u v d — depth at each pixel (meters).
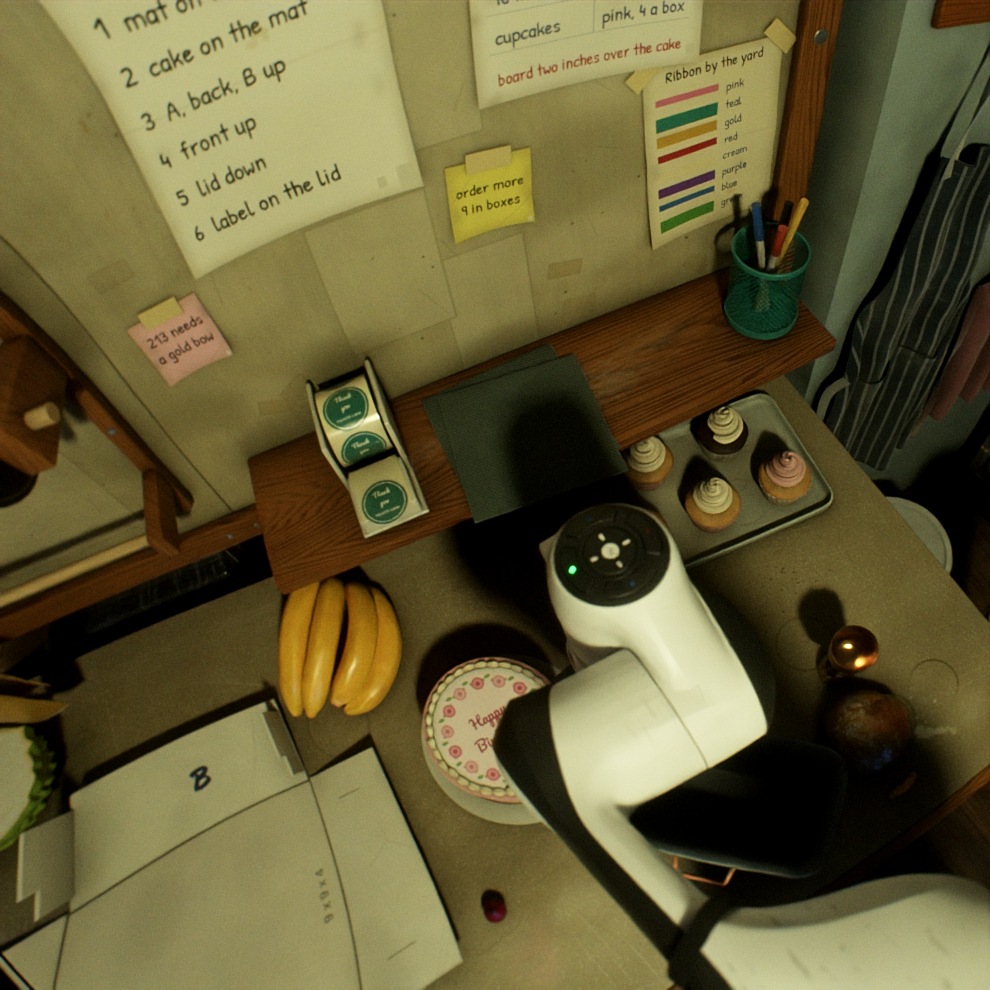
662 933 0.254
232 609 0.688
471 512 0.602
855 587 0.810
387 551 0.583
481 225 0.606
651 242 0.749
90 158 0.349
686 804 0.618
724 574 0.813
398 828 0.538
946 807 0.623
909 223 0.886
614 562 0.389
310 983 0.459
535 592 0.775
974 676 0.734
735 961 0.236
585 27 0.531
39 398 0.362
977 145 0.851
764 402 0.982
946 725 0.692
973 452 1.947
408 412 0.672
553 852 0.568
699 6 0.573
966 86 0.753
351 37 0.423
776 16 0.630
